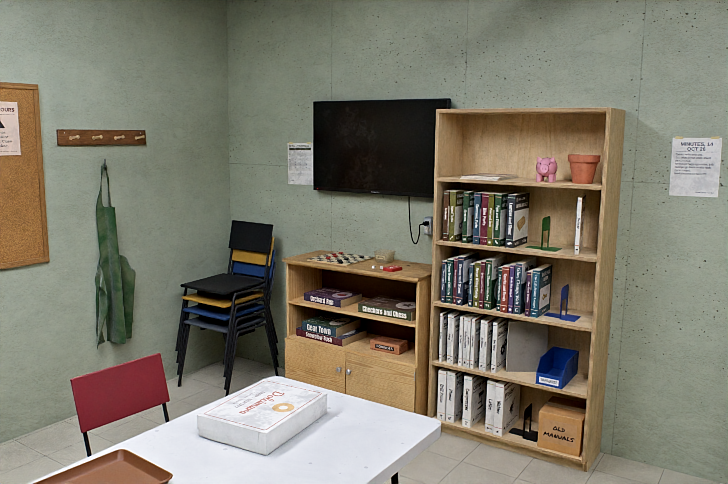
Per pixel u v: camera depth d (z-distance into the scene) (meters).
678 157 3.131
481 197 3.427
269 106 4.510
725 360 3.131
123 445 2.001
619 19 3.196
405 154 3.880
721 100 2.998
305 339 4.137
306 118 4.346
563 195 3.459
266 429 1.959
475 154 3.706
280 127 4.480
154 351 4.383
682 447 3.293
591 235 3.405
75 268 3.831
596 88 3.301
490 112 3.361
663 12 3.083
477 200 3.431
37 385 3.699
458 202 3.532
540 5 3.401
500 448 3.573
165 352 4.463
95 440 3.605
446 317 3.671
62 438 3.620
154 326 4.363
